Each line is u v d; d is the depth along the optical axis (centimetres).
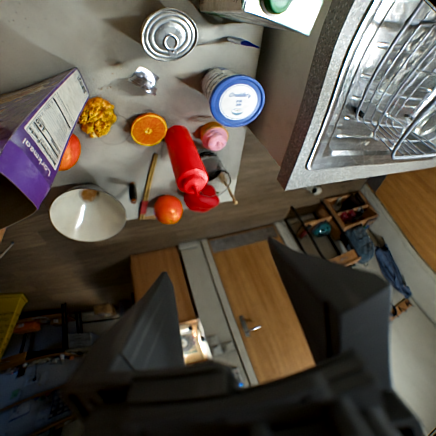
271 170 176.9
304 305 8.2
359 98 29.9
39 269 181.6
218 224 215.4
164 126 40.1
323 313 6.0
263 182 186.0
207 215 198.6
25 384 225.2
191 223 200.7
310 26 17.4
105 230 52.4
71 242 168.2
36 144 14.9
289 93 35.1
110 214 51.8
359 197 247.8
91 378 5.1
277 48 33.1
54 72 26.4
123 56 29.0
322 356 7.0
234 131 49.9
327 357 6.4
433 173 154.5
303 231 223.2
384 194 219.1
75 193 46.6
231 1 16.6
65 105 21.7
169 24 20.2
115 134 40.9
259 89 31.4
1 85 25.2
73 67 27.0
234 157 56.4
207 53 33.3
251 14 15.7
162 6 24.4
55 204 40.0
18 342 254.4
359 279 5.8
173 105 40.3
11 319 188.8
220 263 212.8
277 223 247.1
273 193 203.1
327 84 26.5
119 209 48.9
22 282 189.4
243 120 35.6
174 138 41.0
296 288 8.8
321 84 26.8
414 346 157.1
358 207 237.5
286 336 169.3
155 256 213.1
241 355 156.7
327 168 42.8
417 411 129.0
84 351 234.7
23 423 205.3
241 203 200.0
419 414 128.1
